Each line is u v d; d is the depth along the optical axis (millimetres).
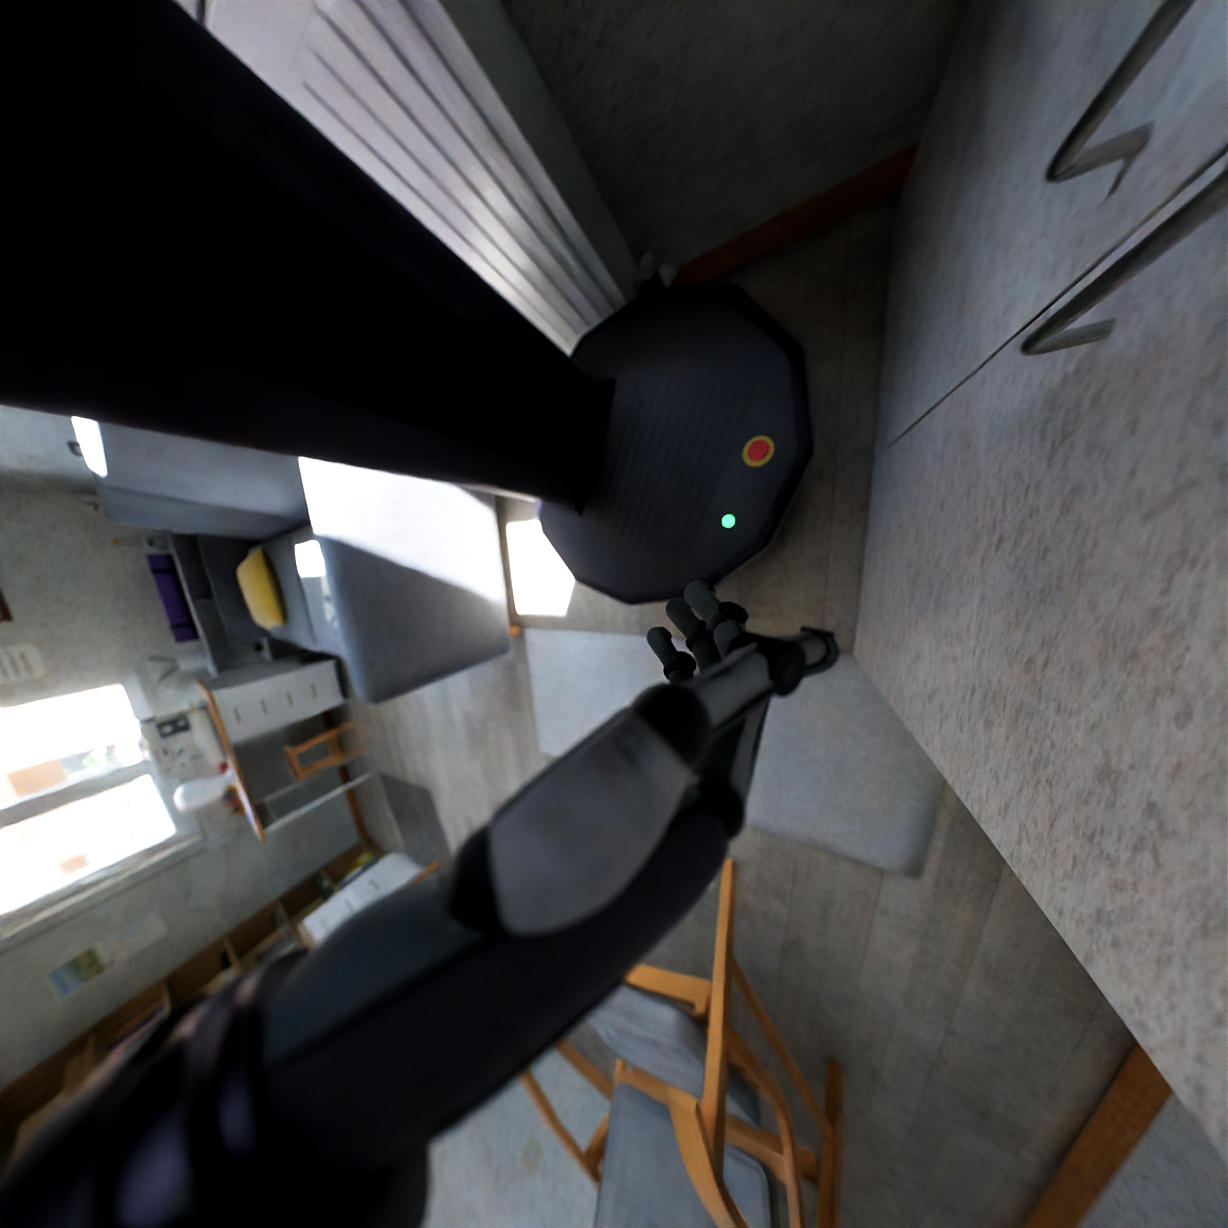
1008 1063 680
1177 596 124
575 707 1169
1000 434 235
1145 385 138
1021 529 211
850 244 549
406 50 267
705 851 67
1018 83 214
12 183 140
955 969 702
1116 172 149
